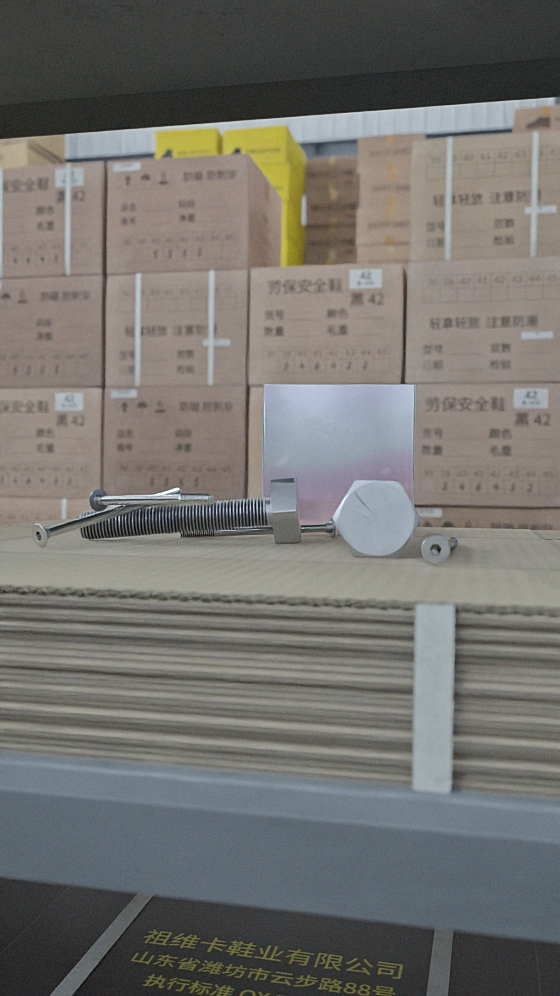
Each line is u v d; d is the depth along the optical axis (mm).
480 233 2203
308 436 592
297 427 593
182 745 304
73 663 311
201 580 334
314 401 591
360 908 285
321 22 643
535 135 2168
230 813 293
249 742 303
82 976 520
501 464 2198
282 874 290
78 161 12188
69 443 2454
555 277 2158
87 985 513
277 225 2661
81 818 304
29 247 2464
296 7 623
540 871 272
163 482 2391
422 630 284
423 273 2228
